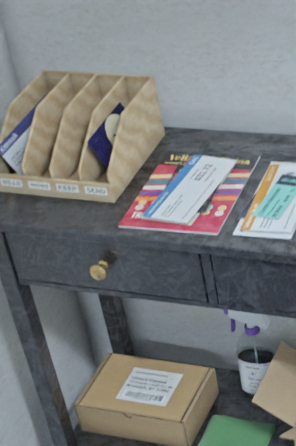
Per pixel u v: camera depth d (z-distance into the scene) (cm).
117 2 221.3
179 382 256.6
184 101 230.6
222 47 219.6
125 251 208.9
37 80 228.4
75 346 280.8
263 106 224.8
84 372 287.1
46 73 230.4
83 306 280.1
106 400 255.1
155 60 226.7
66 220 210.7
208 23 217.3
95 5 223.5
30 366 239.3
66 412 250.2
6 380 252.5
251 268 201.0
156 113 225.5
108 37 227.2
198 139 227.5
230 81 223.8
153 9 219.5
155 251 206.3
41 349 236.4
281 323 260.7
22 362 257.9
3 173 218.9
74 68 234.9
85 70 234.2
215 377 260.5
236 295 206.4
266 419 255.4
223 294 207.3
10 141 220.5
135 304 273.3
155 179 217.1
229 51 219.6
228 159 218.3
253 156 218.9
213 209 206.5
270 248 195.5
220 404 261.2
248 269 201.3
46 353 238.5
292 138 223.0
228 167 216.1
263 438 250.2
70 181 213.6
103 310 268.1
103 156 215.0
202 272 206.1
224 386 265.8
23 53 237.0
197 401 251.8
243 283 203.9
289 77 218.7
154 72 228.6
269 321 248.6
